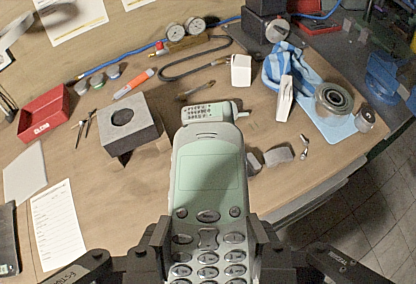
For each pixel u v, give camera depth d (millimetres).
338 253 74
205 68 675
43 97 661
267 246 89
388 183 1250
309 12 942
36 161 562
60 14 550
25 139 592
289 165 480
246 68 559
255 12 636
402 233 1031
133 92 655
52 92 667
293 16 883
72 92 704
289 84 491
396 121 557
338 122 496
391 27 870
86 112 639
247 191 133
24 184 523
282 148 482
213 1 747
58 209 476
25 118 652
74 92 702
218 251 114
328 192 634
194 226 123
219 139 153
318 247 80
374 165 1345
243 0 782
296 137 515
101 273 75
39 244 426
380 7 874
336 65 712
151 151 538
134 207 467
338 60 726
